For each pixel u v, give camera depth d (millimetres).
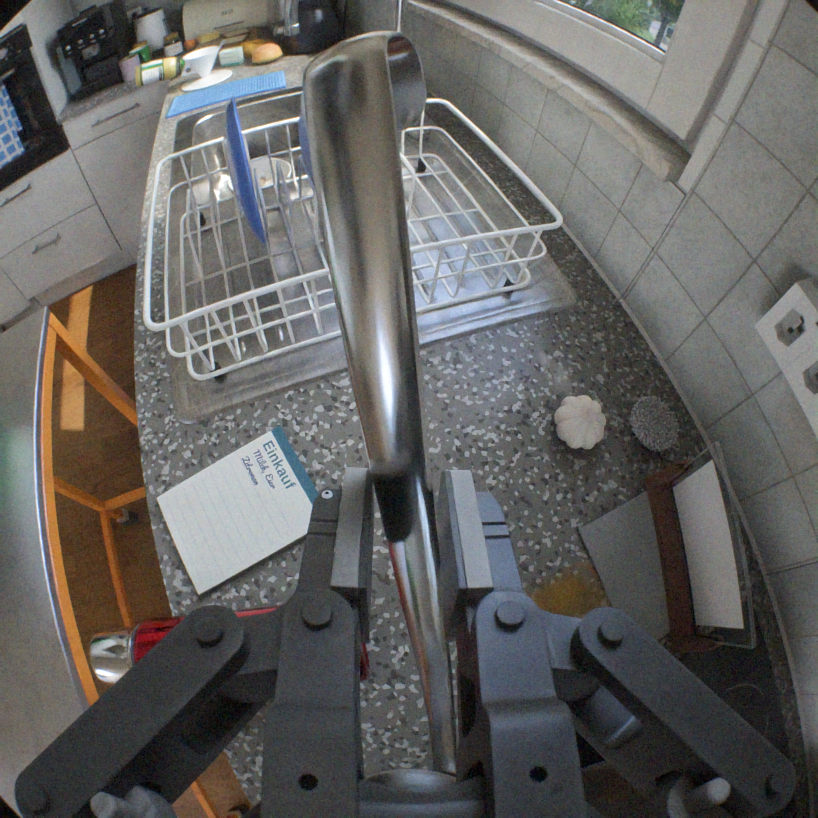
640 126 370
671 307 437
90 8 608
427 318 475
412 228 512
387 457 92
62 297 1557
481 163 631
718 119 265
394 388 85
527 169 595
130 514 1141
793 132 195
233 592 340
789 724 279
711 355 399
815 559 292
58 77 756
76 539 1129
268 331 462
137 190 1297
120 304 1556
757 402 351
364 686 316
